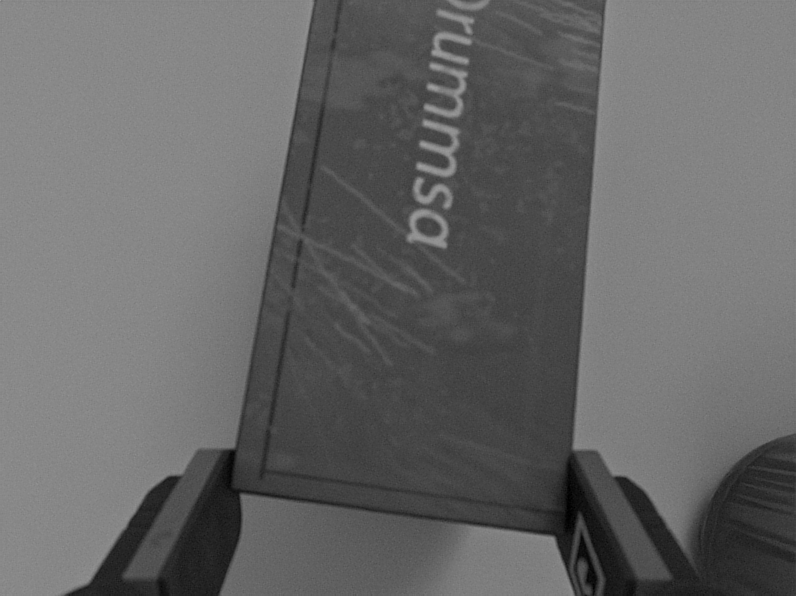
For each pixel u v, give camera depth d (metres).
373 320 0.121
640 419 0.219
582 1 0.134
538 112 0.129
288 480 0.115
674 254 0.230
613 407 0.219
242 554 0.211
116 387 0.222
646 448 0.217
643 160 0.237
